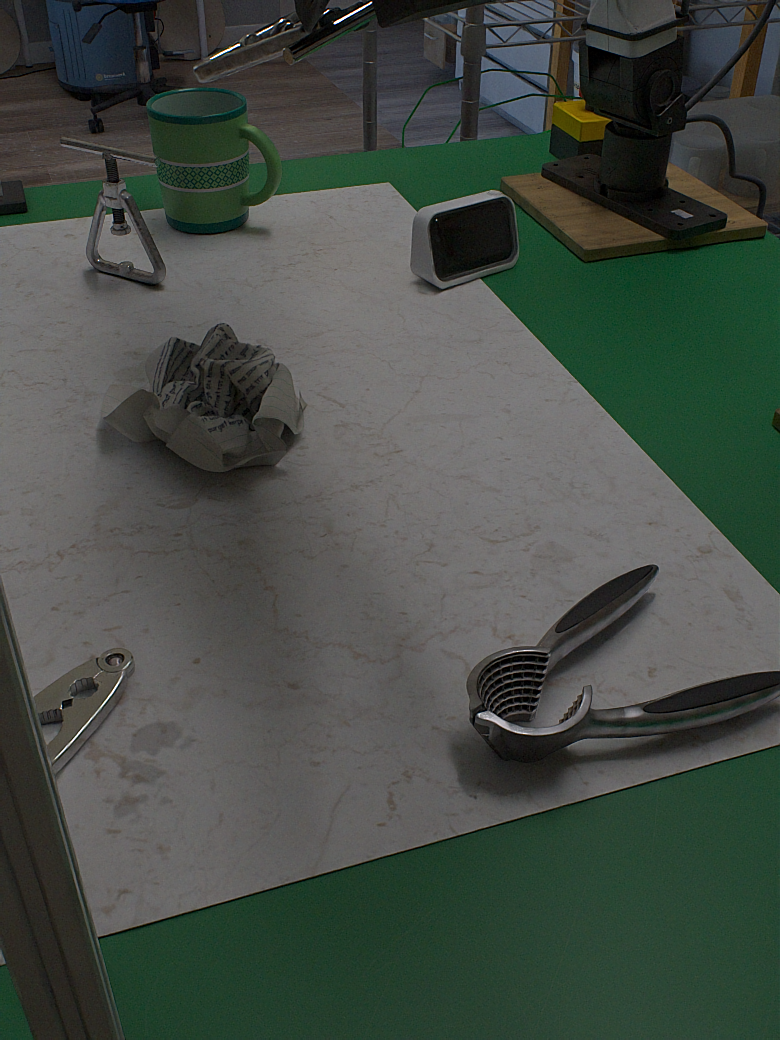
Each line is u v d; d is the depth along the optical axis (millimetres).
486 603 610
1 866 243
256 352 751
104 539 653
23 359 828
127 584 621
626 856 479
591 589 620
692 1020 420
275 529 662
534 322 885
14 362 825
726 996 428
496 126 4190
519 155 1205
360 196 1101
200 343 850
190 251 990
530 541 654
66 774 512
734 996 428
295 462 720
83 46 4262
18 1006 423
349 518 672
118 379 805
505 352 842
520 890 465
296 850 479
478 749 525
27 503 682
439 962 438
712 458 729
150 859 475
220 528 663
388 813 495
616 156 1018
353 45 5139
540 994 428
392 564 636
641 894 464
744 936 448
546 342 858
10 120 4208
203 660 572
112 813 494
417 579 626
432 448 734
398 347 847
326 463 719
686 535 660
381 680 562
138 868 471
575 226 1010
